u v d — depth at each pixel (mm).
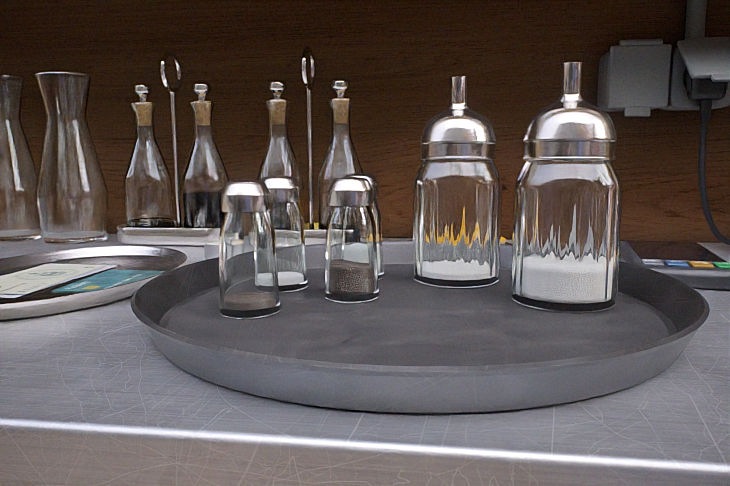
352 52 773
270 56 788
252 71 795
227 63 798
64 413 266
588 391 272
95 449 254
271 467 244
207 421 257
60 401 279
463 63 755
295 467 242
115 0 807
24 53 836
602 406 270
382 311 412
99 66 823
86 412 267
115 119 831
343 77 779
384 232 800
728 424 252
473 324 380
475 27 747
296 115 795
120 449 253
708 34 711
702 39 665
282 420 258
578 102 404
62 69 832
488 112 759
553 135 395
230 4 786
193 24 797
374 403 260
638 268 459
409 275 531
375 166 789
